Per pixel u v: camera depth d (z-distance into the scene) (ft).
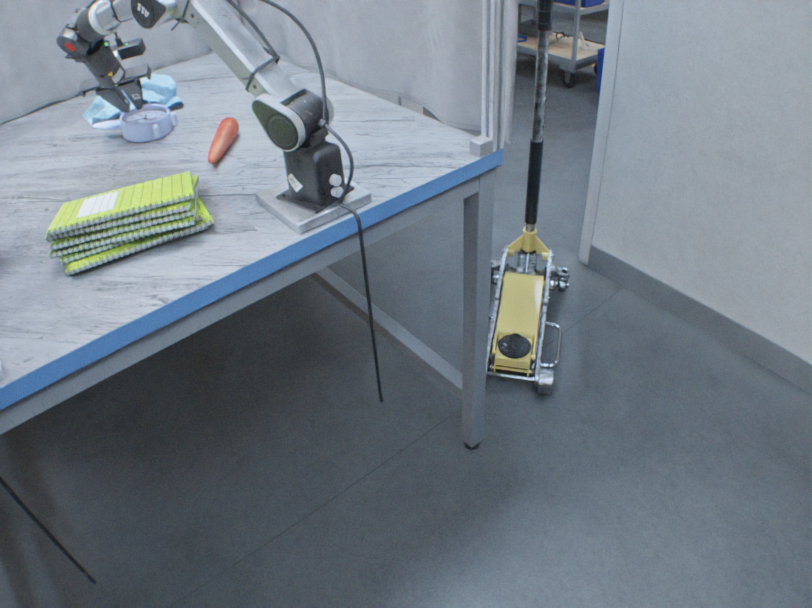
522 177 9.099
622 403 5.530
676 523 4.498
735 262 5.574
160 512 4.814
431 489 4.927
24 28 4.351
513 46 3.142
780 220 4.996
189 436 5.466
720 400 5.461
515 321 6.000
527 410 5.542
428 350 5.217
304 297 7.040
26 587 4.210
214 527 4.700
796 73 4.298
